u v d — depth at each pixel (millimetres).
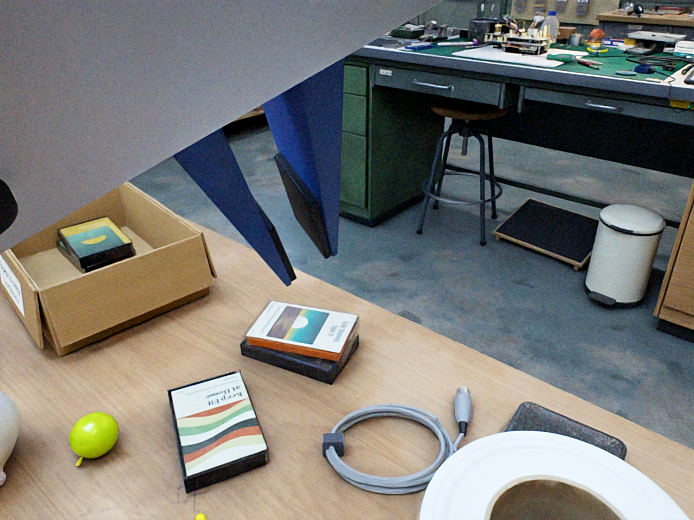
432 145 2816
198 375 558
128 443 480
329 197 115
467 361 577
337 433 468
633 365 1761
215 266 751
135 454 470
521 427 472
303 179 119
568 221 2470
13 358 581
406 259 2365
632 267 1961
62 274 726
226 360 578
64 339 561
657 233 1907
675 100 1584
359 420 498
